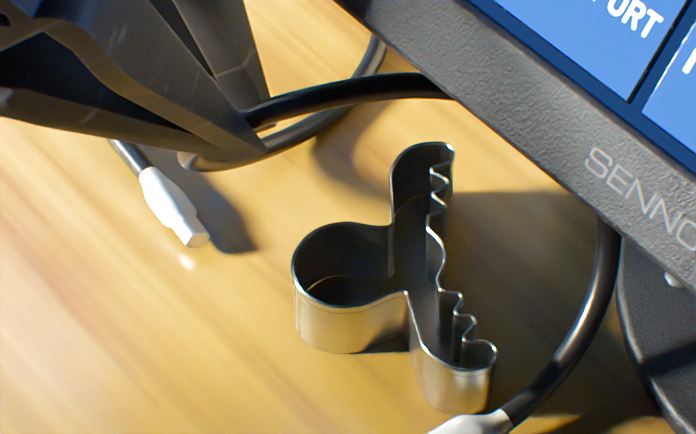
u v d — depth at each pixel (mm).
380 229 451
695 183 323
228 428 440
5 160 498
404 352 453
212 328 459
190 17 397
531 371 448
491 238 475
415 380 447
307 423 440
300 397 445
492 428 425
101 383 450
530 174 488
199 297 466
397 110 505
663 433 435
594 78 336
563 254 471
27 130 504
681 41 325
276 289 466
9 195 490
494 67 349
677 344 443
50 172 494
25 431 441
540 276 466
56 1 350
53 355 456
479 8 353
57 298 467
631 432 436
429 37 359
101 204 486
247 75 406
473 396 433
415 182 479
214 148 410
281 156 495
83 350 456
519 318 458
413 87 395
